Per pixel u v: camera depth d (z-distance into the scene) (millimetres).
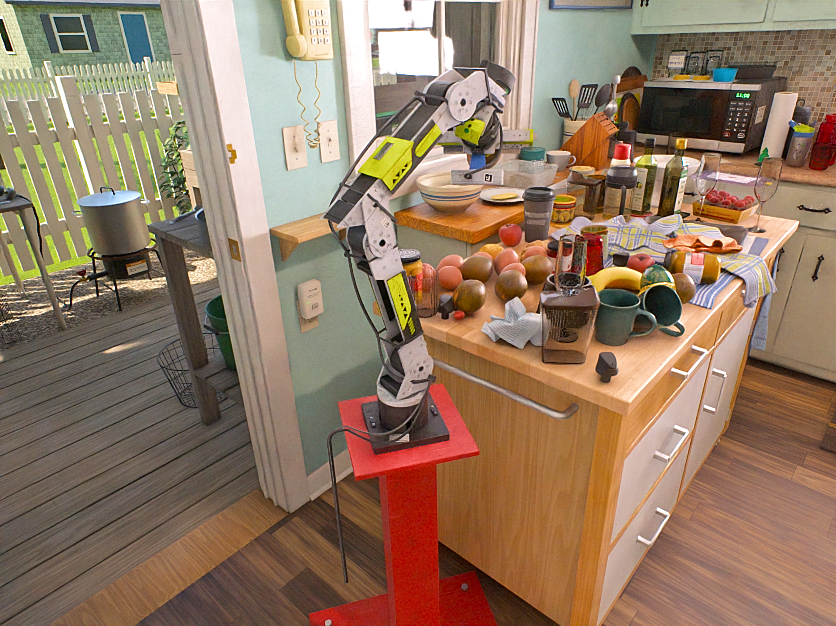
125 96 4066
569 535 1286
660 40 3030
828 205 2283
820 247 2351
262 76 1422
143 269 3469
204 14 1261
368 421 1066
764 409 2398
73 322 3314
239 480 2094
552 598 1407
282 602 1642
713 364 1588
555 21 2321
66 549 1845
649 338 1160
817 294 2418
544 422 1214
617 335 1118
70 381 2733
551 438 1217
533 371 1086
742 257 1478
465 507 1517
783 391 2510
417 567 1190
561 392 1153
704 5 2580
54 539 1876
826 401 2438
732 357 1789
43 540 1874
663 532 1833
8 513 1985
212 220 1543
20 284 3610
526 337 1137
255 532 1868
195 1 1255
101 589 1701
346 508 1956
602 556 1235
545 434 1225
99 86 11469
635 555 1522
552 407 1184
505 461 1343
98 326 3247
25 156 3728
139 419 2447
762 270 1447
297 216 1624
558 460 1226
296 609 1621
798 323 2506
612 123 2366
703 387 1579
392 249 877
